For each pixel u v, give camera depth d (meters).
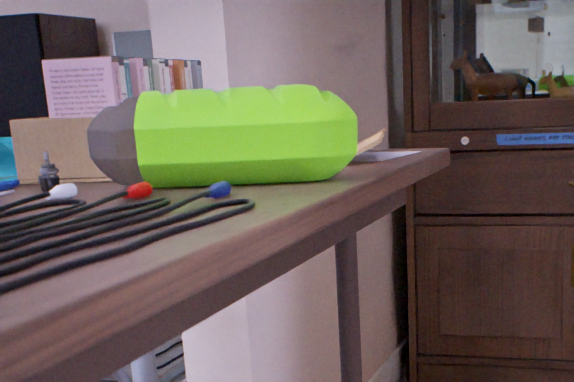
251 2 1.439
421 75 2.189
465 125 2.196
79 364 0.445
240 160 0.750
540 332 2.296
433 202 2.275
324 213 0.663
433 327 2.376
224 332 1.505
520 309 2.293
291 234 0.599
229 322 1.497
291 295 1.679
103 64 0.839
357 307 1.043
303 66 1.680
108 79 0.843
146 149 0.749
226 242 0.504
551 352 2.308
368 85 2.101
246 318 1.486
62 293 0.383
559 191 2.182
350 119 0.762
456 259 2.299
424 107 2.210
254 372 1.527
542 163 2.173
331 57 1.834
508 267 2.269
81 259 0.442
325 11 1.784
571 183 2.136
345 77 1.930
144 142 0.747
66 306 0.363
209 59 1.370
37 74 2.518
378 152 1.083
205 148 0.747
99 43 2.806
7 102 2.570
